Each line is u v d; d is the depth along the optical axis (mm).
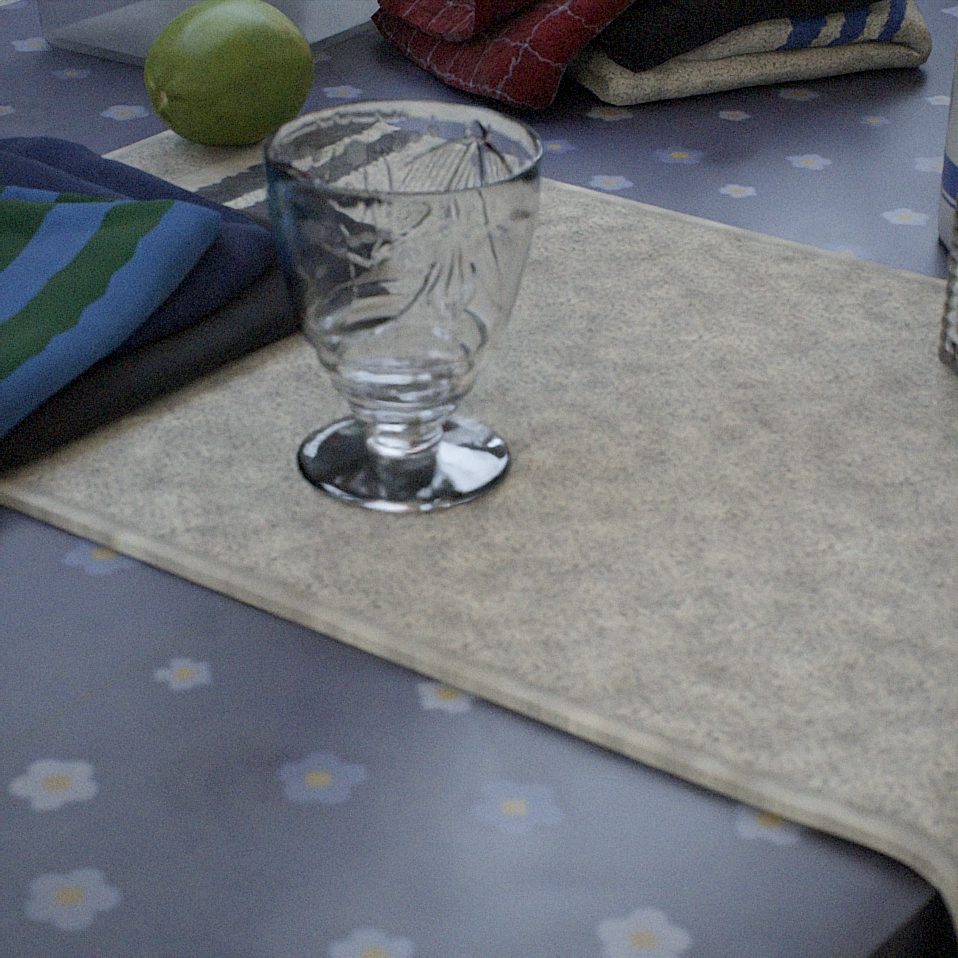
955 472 650
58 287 688
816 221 836
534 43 917
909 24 983
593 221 821
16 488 634
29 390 641
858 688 548
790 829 505
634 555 605
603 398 691
